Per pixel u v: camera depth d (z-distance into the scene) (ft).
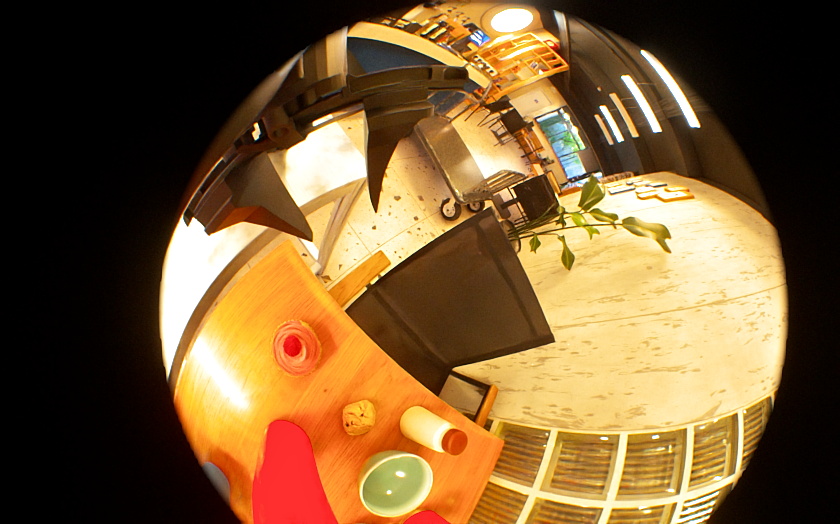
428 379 2.216
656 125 2.017
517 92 11.806
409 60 1.259
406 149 3.963
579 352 1.911
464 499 1.026
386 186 3.481
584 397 1.495
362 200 3.026
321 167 0.664
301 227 0.269
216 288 0.282
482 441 1.308
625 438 0.977
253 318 0.393
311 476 0.241
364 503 0.391
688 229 1.835
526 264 4.420
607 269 2.629
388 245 3.486
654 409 0.961
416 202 4.159
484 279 1.658
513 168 11.342
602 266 2.759
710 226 1.386
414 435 0.761
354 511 0.458
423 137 3.294
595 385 1.514
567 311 2.506
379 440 0.731
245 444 0.207
